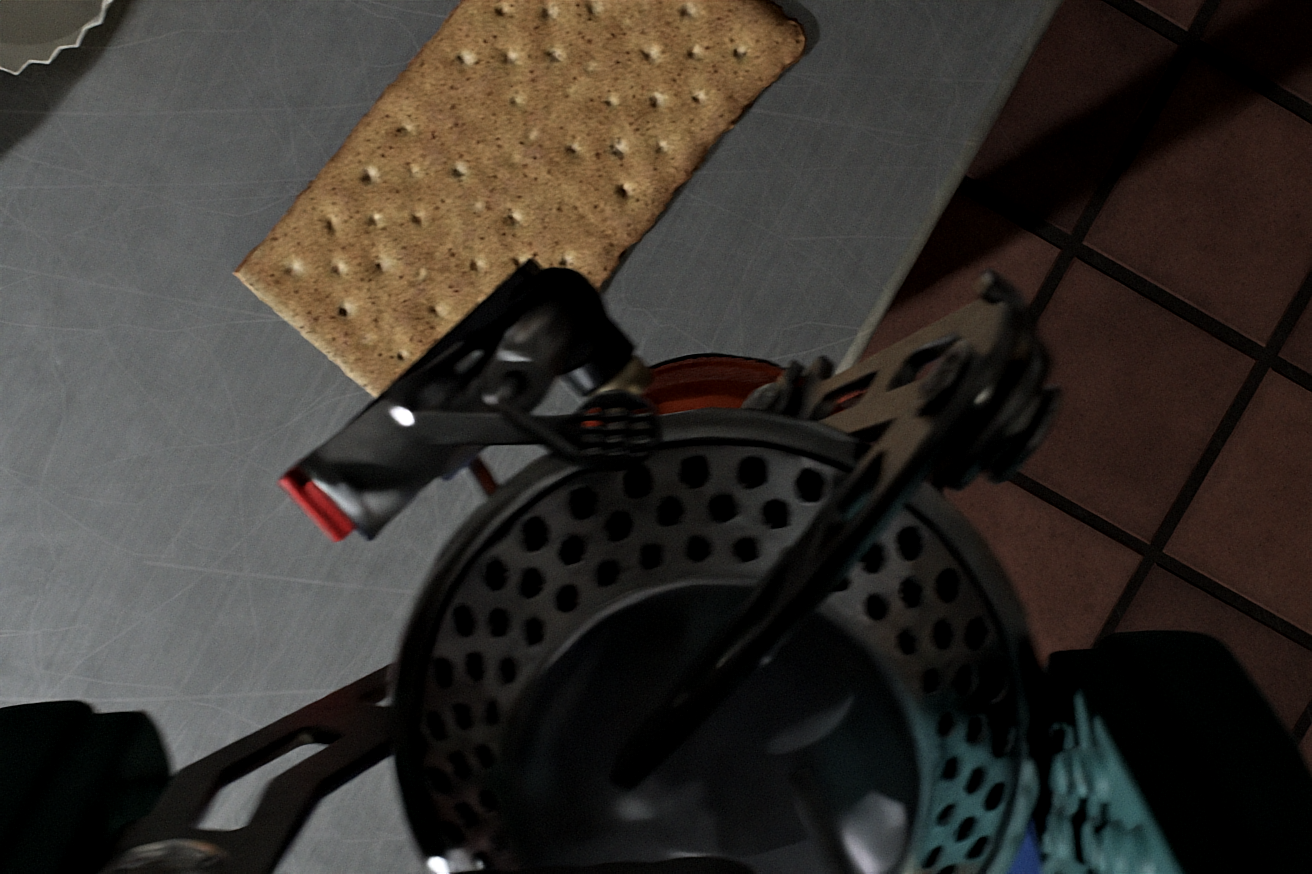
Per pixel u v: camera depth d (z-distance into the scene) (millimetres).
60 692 466
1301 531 1392
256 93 453
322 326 454
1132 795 101
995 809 118
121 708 467
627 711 111
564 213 453
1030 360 89
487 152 451
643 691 111
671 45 450
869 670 110
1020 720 118
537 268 150
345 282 453
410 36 453
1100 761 106
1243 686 111
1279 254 1371
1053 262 1366
